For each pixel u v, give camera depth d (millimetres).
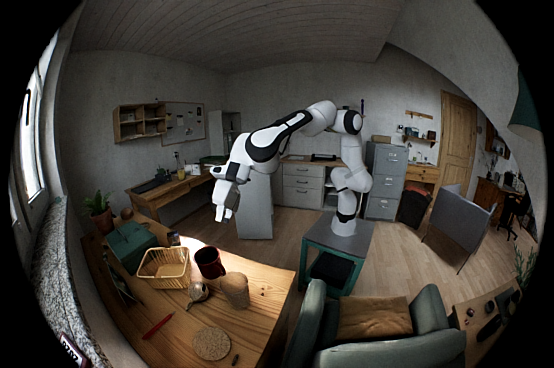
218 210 446
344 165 1894
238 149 522
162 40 932
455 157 1620
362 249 752
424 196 1472
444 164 1754
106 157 975
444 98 1412
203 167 1943
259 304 357
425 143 1835
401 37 701
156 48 1030
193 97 1967
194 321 281
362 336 373
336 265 1035
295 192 2268
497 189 885
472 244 655
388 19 677
